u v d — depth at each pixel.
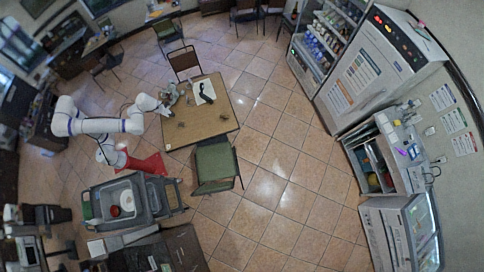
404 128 1.254
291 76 2.480
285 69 2.531
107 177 1.923
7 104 0.845
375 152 1.536
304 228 1.738
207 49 2.712
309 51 2.037
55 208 1.366
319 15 1.565
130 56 2.771
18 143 2.092
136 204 0.982
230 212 1.817
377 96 1.055
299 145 2.092
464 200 0.638
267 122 2.203
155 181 1.451
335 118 1.806
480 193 0.462
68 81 2.701
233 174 1.517
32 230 1.245
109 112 2.301
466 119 0.607
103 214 0.907
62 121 0.597
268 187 1.917
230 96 2.346
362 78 1.192
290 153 2.057
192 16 3.179
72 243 1.463
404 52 0.704
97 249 0.933
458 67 0.559
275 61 2.592
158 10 2.220
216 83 1.564
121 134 2.158
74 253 1.404
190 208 1.826
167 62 2.630
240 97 2.339
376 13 0.760
